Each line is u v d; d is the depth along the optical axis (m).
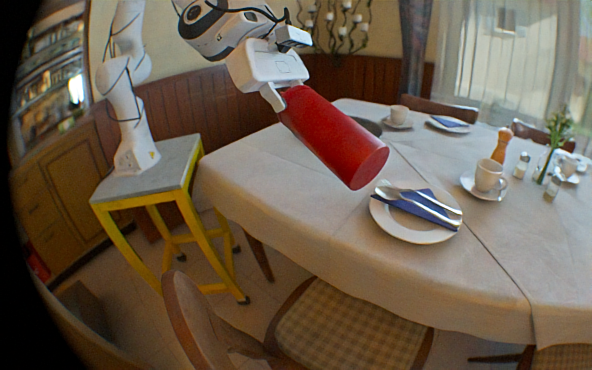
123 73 0.364
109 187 0.392
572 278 0.221
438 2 1.373
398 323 0.438
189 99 1.127
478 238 0.373
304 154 0.673
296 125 0.325
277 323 0.437
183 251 1.015
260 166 0.597
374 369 0.320
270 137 0.779
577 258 0.258
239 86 0.275
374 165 0.298
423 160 0.664
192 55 1.052
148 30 0.719
